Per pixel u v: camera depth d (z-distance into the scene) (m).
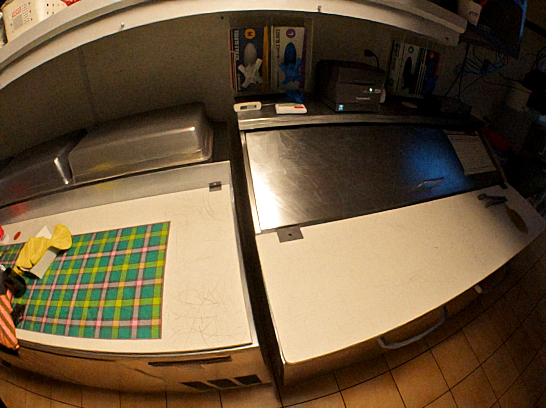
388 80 0.941
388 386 0.922
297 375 0.647
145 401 0.788
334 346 0.359
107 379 0.512
